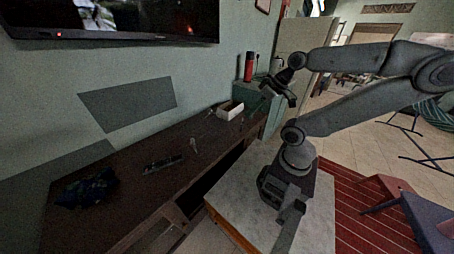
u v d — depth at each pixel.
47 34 0.236
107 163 0.467
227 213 0.454
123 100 0.483
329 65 0.238
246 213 0.457
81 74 0.352
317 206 0.479
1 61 0.230
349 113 0.247
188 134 0.671
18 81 0.260
